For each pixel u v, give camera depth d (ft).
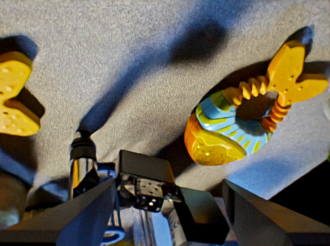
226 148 0.879
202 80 0.762
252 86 0.757
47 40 0.593
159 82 0.738
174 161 1.027
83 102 0.737
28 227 0.372
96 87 0.710
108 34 0.610
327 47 0.763
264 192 1.387
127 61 0.671
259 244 0.446
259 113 0.917
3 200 0.835
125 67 0.682
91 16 0.574
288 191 8.041
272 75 0.746
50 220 0.394
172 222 1.300
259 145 0.912
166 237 1.577
